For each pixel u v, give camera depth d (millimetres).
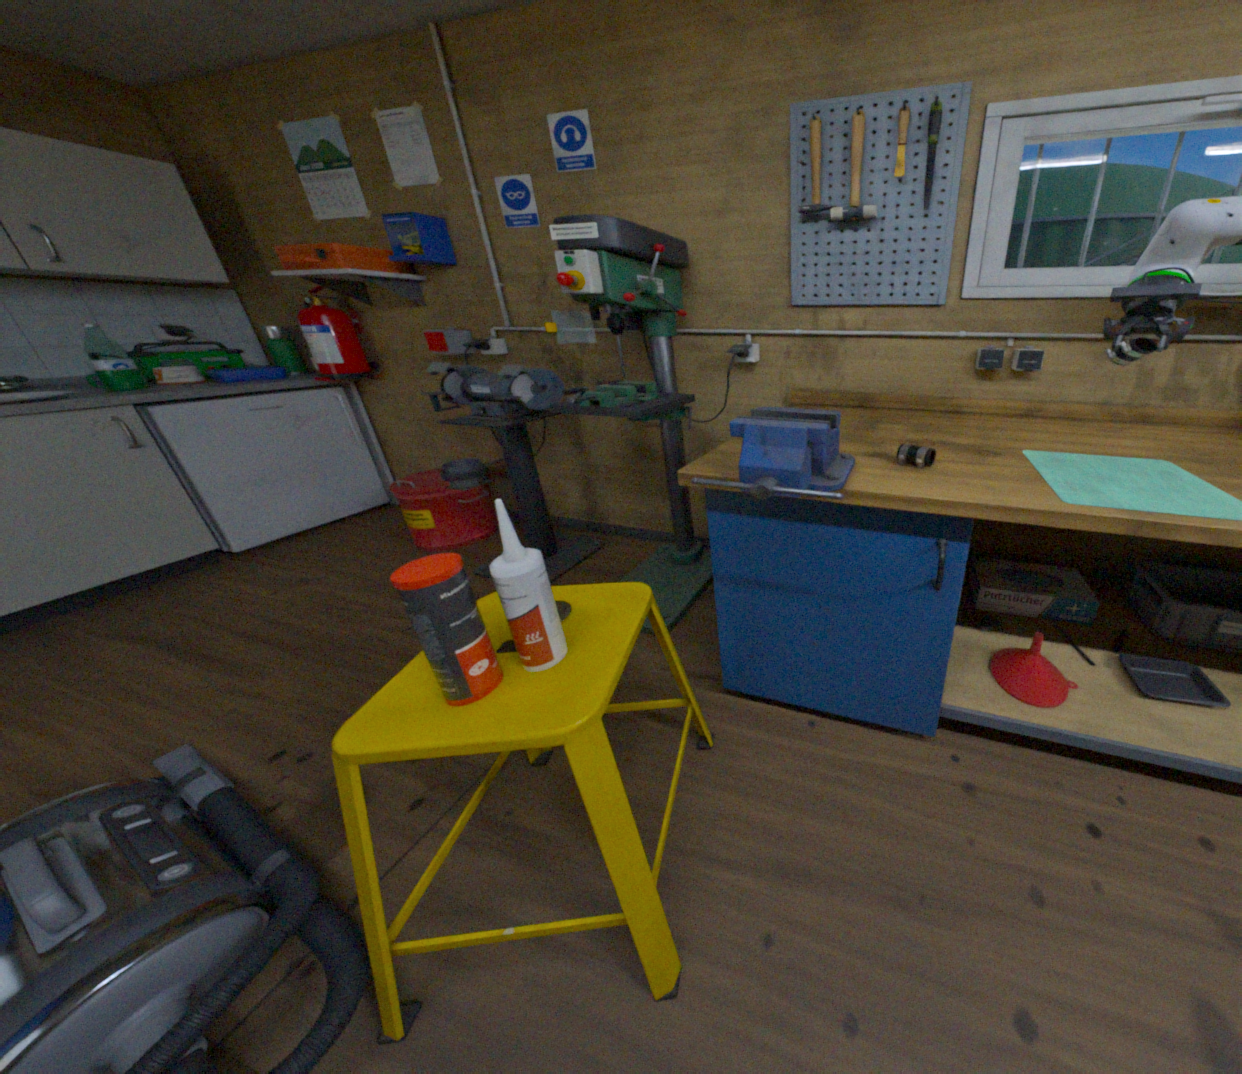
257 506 1630
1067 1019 553
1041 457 812
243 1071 510
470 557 1629
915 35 981
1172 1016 556
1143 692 886
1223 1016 556
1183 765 761
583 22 1145
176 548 1453
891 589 760
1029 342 1151
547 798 805
